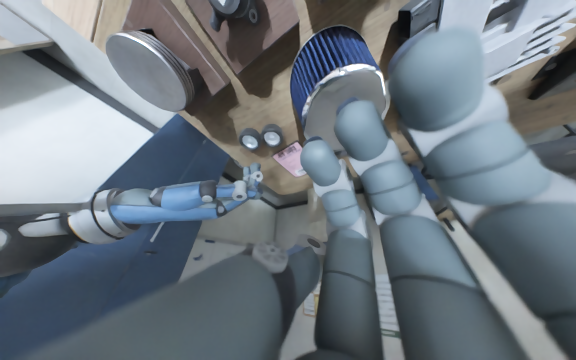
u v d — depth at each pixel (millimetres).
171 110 204
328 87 126
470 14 140
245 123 317
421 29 153
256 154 410
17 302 413
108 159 960
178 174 1002
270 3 146
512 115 276
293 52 205
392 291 51
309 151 72
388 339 1326
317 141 75
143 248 732
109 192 179
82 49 790
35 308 437
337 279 59
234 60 192
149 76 165
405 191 64
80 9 163
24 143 679
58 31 717
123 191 203
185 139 1117
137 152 810
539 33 152
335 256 69
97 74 910
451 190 50
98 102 974
